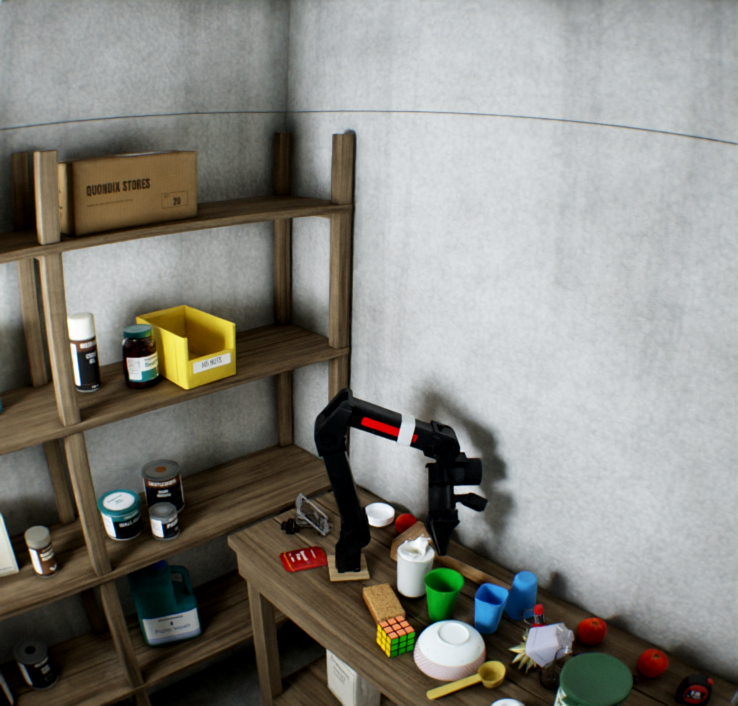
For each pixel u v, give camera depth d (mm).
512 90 1210
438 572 1342
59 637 1642
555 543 1386
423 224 1474
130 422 1672
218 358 1475
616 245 1132
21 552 1406
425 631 1228
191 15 1442
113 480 1675
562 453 1326
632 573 1243
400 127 1454
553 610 1349
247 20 1558
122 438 1665
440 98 1348
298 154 1748
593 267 1179
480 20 1215
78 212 1155
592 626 1218
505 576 1472
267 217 1445
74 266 1442
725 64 876
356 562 1456
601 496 1271
